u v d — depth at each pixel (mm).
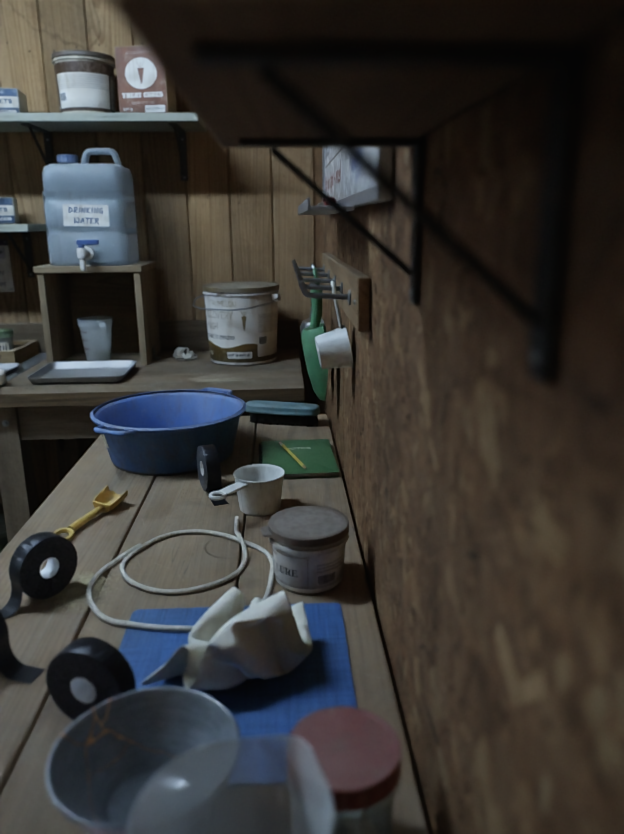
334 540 884
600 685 253
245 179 2202
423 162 543
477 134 394
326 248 1715
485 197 381
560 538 287
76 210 1956
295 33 235
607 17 219
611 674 244
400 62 259
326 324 1779
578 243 263
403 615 684
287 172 2203
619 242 231
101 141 2147
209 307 2046
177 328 2295
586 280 257
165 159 2173
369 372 913
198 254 2257
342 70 293
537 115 302
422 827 554
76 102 1932
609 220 238
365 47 248
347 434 1254
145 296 2070
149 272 2141
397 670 730
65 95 1936
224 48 246
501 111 350
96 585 929
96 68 1922
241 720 672
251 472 1197
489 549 388
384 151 671
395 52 249
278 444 1480
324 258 1514
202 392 1571
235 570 969
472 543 423
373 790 481
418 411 585
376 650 785
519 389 333
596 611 255
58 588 907
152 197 2201
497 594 375
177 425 1573
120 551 1028
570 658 279
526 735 333
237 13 212
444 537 498
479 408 402
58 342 2106
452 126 450
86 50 2076
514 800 353
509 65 265
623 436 231
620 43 227
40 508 1185
